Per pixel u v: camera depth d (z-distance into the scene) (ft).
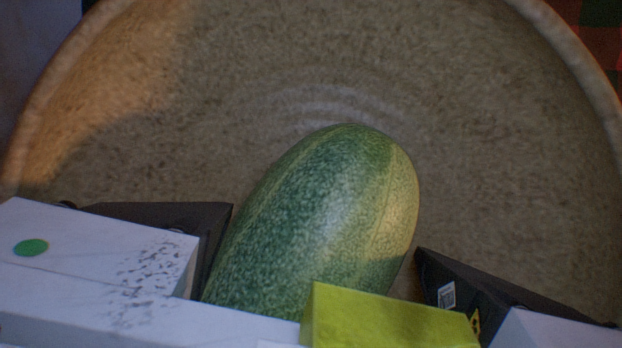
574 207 0.546
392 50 0.592
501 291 0.380
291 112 0.641
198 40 0.577
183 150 0.638
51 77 0.444
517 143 0.579
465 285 0.384
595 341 0.296
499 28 0.512
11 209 0.271
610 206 0.487
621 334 0.312
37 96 0.444
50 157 0.528
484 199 0.621
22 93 0.700
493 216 0.616
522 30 0.479
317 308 0.203
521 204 0.594
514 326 0.302
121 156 0.602
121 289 0.226
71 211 0.285
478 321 0.352
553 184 0.562
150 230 0.287
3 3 0.690
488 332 0.332
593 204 0.518
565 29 0.421
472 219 0.631
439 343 0.202
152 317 0.214
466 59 0.566
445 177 0.636
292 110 0.641
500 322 0.319
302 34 0.593
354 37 0.591
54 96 0.461
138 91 0.580
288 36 0.594
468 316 0.371
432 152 0.634
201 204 0.451
